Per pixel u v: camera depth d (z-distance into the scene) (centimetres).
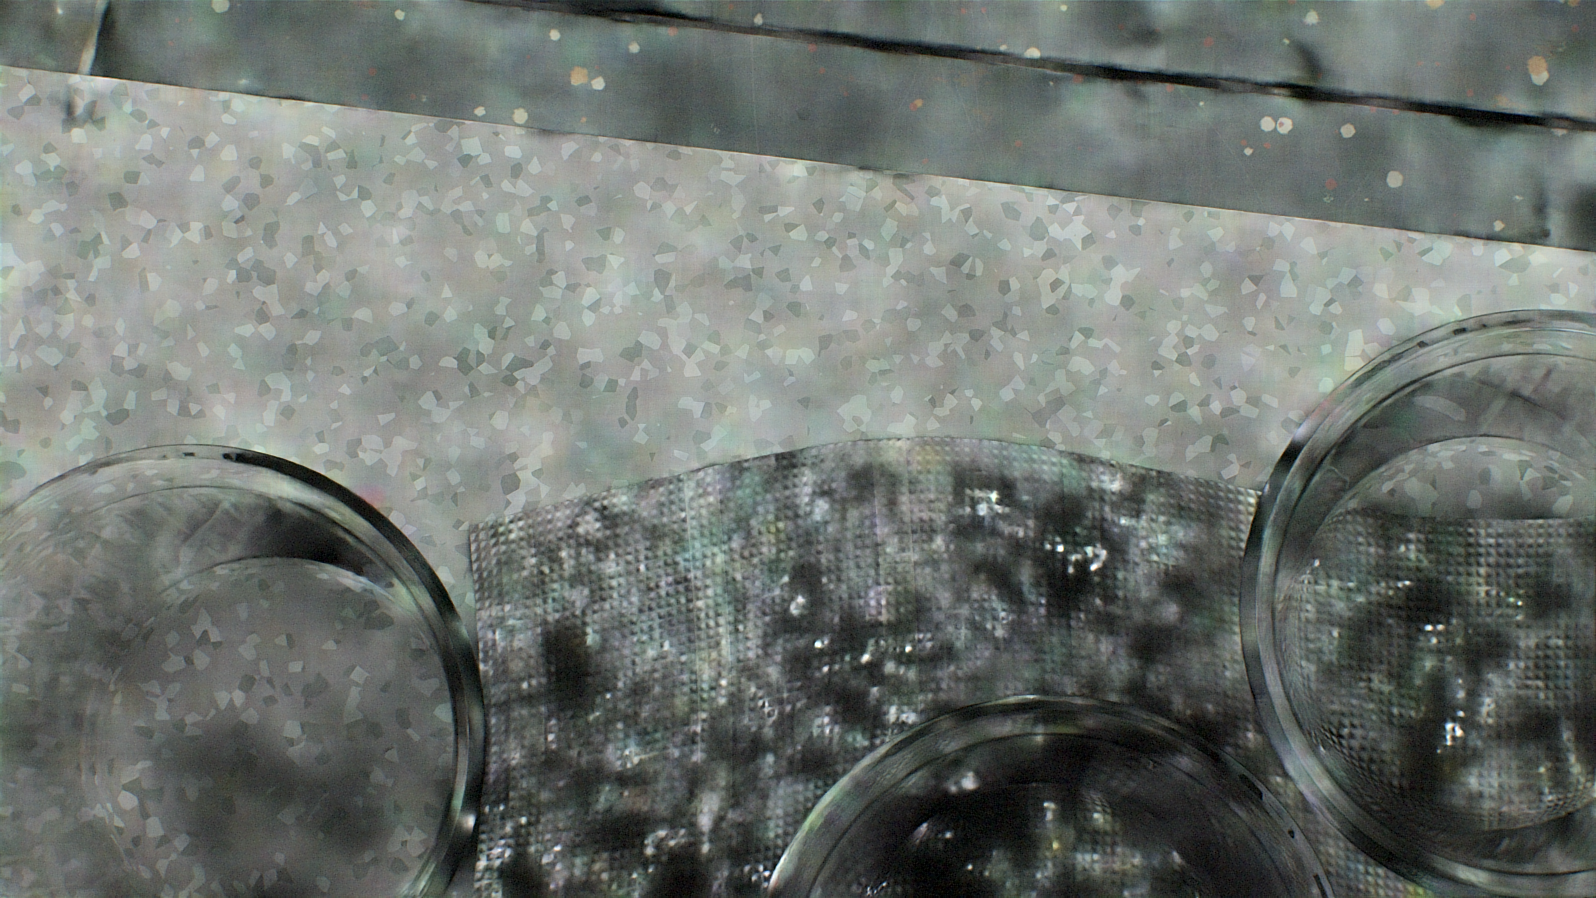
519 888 71.0
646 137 164.2
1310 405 71.3
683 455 71.6
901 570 71.2
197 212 72.2
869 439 71.5
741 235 71.9
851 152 163.9
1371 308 71.4
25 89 72.5
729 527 71.4
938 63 163.9
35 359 72.2
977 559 71.2
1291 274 71.5
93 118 72.4
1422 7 163.5
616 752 71.2
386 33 164.8
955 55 164.5
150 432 72.0
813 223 71.8
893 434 71.5
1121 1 163.9
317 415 71.9
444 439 71.8
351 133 72.2
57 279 72.2
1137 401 71.4
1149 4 163.8
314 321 72.0
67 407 72.1
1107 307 71.6
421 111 164.6
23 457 72.0
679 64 164.3
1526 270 71.3
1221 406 71.4
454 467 71.8
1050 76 163.7
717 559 71.3
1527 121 163.5
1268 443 71.3
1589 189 162.7
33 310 72.2
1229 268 71.5
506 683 71.3
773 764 71.1
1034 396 71.5
